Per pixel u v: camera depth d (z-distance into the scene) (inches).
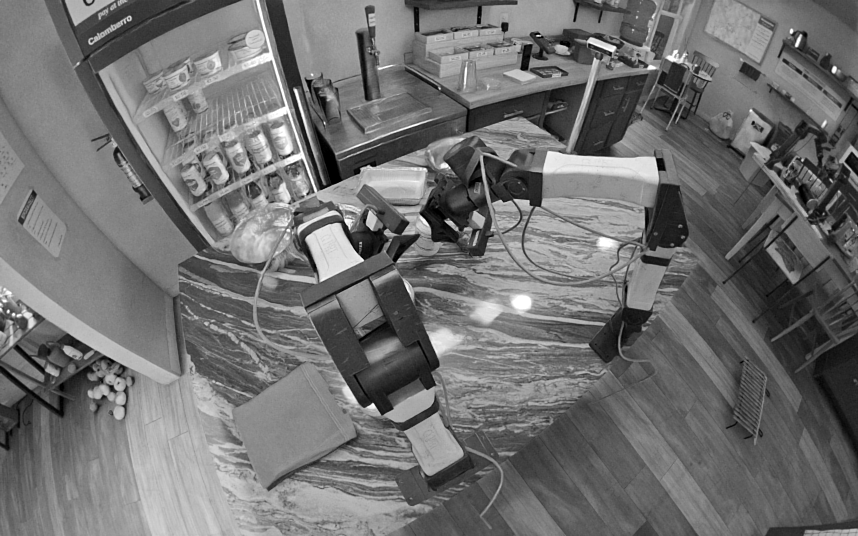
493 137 44.81
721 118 112.61
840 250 38.10
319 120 48.49
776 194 49.60
